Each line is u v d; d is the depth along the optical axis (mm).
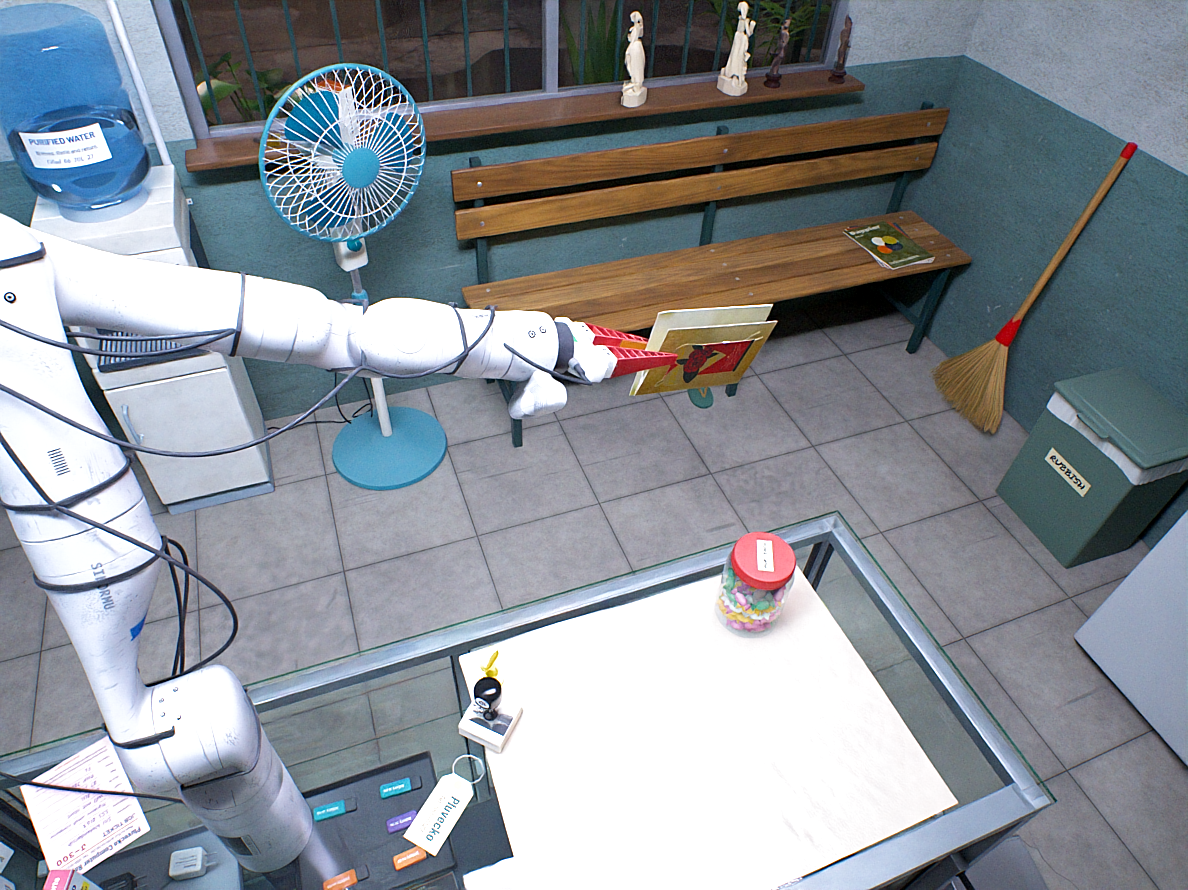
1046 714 2033
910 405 2878
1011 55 2511
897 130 2712
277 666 2044
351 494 2469
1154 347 2286
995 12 2528
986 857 1457
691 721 1027
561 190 2486
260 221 2204
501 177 2300
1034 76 2451
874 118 2643
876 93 2663
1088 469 2217
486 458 2603
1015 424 2828
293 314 657
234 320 632
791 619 1143
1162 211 2173
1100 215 2352
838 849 920
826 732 1023
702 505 2496
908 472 2636
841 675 1082
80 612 603
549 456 2621
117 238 1742
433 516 2420
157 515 2377
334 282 2420
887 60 2587
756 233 2905
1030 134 2514
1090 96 2293
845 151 2789
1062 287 2535
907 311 3060
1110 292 2379
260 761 740
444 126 2158
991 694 2069
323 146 1822
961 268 2925
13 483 561
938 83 2728
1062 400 2253
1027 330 2705
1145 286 2270
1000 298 2784
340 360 735
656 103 2329
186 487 2295
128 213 1791
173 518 2372
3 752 1851
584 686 1056
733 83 2387
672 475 2583
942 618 2232
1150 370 2314
